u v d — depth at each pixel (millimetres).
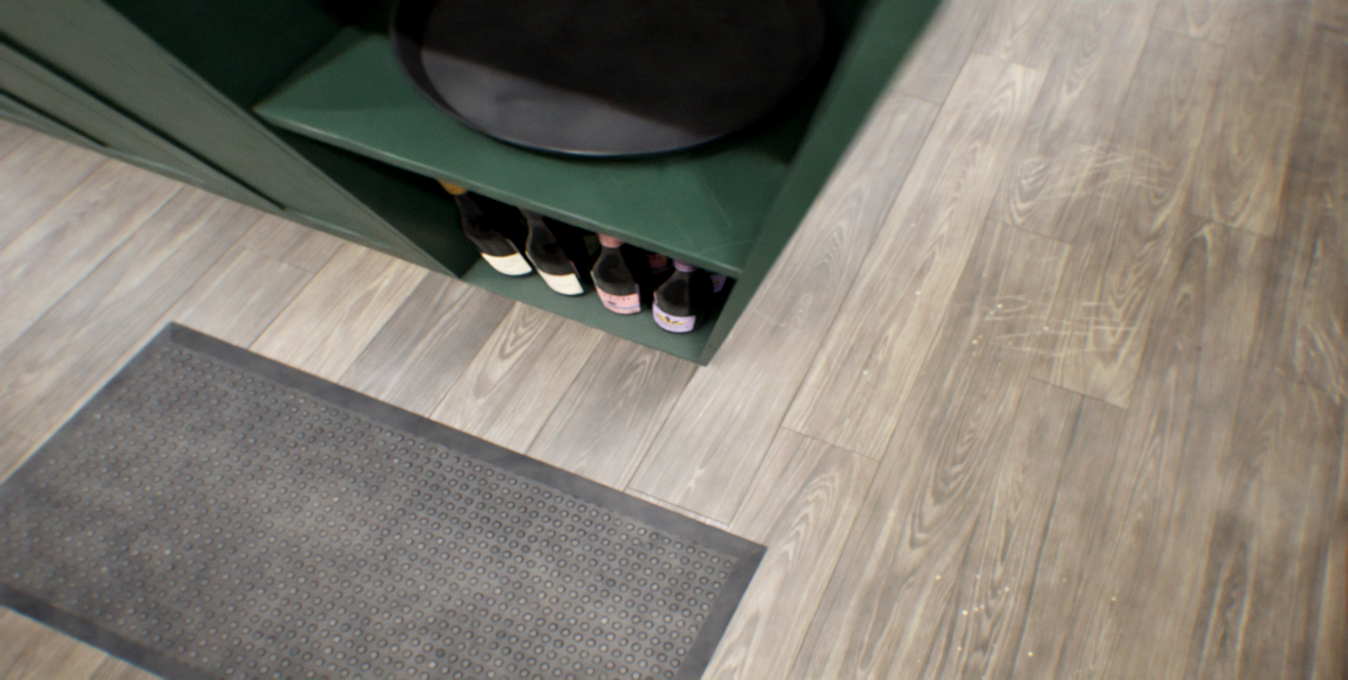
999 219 946
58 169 924
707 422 806
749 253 337
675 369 833
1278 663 717
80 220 891
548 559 725
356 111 366
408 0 377
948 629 719
